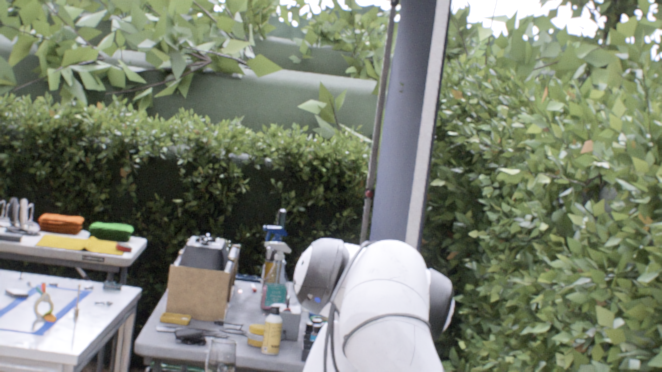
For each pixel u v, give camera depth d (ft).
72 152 26.330
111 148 26.601
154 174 26.868
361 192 26.619
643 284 8.612
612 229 10.153
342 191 26.676
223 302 18.534
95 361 27.330
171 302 18.525
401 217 18.870
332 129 43.032
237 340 17.561
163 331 17.453
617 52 47.465
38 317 17.206
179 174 26.875
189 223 26.627
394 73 24.217
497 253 15.187
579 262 9.944
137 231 26.941
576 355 8.974
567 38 44.971
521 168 13.434
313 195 26.599
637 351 8.272
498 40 44.351
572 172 11.869
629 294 8.447
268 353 16.930
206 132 26.628
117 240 24.543
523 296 12.202
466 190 19.184
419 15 20.236
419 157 15.726
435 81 15.669
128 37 42.023
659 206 9.135
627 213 9.671
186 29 42.080
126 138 26.442
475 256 16.577
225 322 18.611
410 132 19.170
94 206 26.831
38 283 19.560
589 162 9.751
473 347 14.238
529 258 13.048
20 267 26.960
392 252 6.743
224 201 26.688
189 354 16.677
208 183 26.894
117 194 26.886
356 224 27.499
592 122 10.500
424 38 18.850
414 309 6.527
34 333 16.375
